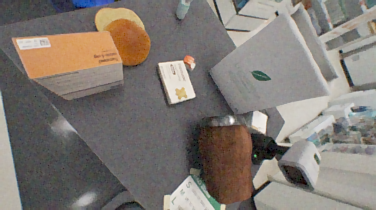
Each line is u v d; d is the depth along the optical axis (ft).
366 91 9.695
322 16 8.210
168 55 1.269
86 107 0.909
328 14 7.346
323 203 4.037
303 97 0.906
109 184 3.478
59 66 0.585
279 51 0.881
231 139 0.888
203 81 1.391
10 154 2.843
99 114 0.934
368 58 12.047
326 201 4.074
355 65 12.773
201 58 1.441
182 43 1.369
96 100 0.942
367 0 6.264
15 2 3.372
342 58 14.305
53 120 3.247
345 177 4.581
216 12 6.712
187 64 1.263
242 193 0.866
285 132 7.260
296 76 0.875
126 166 0.943
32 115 3.105
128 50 0.947
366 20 7.266
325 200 4.117
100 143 0.904
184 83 1.195
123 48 0.929
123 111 1.004
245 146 0.900
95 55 0.655
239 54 1.075
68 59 0.604
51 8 3.682
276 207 4.377
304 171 0.886
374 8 6.051
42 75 0.554
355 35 10.801
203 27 1.547
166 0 1.388
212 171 0.919
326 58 0.905
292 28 0.775
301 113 8.382
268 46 0.906
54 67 0.576
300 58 0.816
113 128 0.954
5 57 3.099
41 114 3.175
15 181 2.800
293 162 0.943
